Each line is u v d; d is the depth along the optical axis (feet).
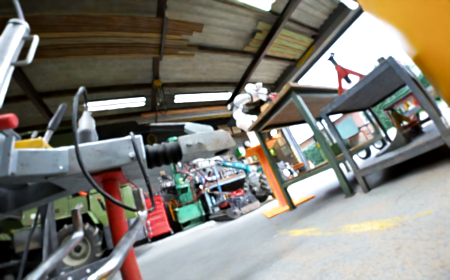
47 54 5.363
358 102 3.511
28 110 8.944
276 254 1.886
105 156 1.130
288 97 3.755
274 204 7.079
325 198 3.739
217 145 1.724
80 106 11.245
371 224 1.468
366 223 1.551
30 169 0.799
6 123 0.508
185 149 1.562
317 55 14.802
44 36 4.755
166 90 13.980
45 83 8.230
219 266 2.191
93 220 5.284
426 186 1.495
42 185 1.176
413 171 2.189
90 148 1.105
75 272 2.460
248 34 11.732
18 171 0.742
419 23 1.504
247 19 10.519
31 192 1.142
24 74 6.607
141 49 7.441
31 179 0.824
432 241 0.775
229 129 18.741
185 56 8.945
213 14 9.501
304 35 13.696
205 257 2.911
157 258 4.267
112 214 1.117
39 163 0.852
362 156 7.265
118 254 0.291
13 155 0.731
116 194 1.203
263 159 5.576
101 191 0.916
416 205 1.286
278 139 20.345
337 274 1.021
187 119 15.436
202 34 10.395
